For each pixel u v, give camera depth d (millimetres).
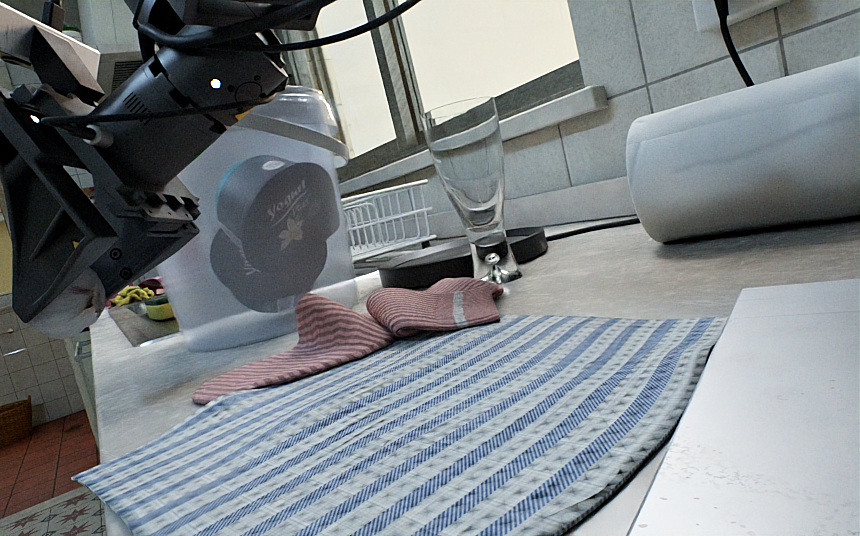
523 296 385
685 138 398
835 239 333
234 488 188
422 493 156
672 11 617
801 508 102
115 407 350
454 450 177
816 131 346
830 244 324
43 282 318
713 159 384
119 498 202
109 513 196
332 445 205
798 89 362
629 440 156
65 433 3902
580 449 158
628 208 703
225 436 243
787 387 148
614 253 467
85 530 2297
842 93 341
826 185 352
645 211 423
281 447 213
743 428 133
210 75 314
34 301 320
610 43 691
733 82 583
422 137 1276
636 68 670
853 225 357
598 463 148
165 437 258
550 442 167
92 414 2858
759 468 117
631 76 679
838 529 95
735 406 145
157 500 193
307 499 169
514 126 831
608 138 729
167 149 327
